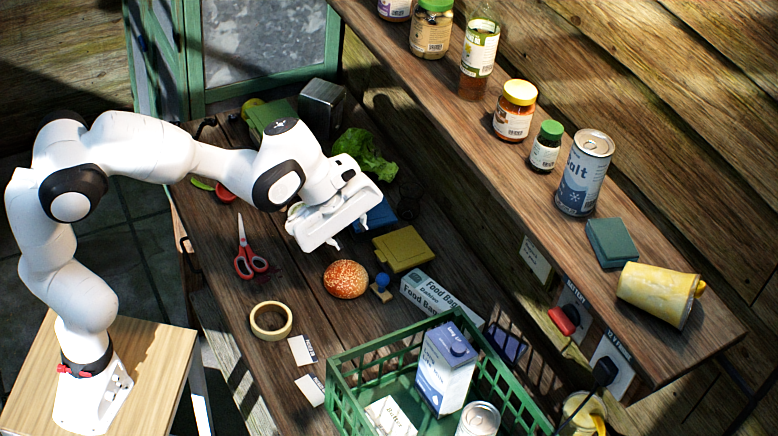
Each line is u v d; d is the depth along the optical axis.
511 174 1.350
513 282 1.837
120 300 2.748
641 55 1.241
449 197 1.996
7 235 2.909
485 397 1.572
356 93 2.366
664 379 1.063
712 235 1.199
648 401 1.465
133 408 1.662
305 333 1.682
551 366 1.674
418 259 1.777
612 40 1.295
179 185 1.971
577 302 1.217
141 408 1.665
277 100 2.113
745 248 1.139
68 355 1.559
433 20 1.519
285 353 1.640
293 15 2.163
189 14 1.985
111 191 3.142
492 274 1.913
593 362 1.207
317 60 2.317
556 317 1.224
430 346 1.467
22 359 2.510
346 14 1.684
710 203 1.189
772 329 1.115
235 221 1.900
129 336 1.801
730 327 1.141
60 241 1.320
